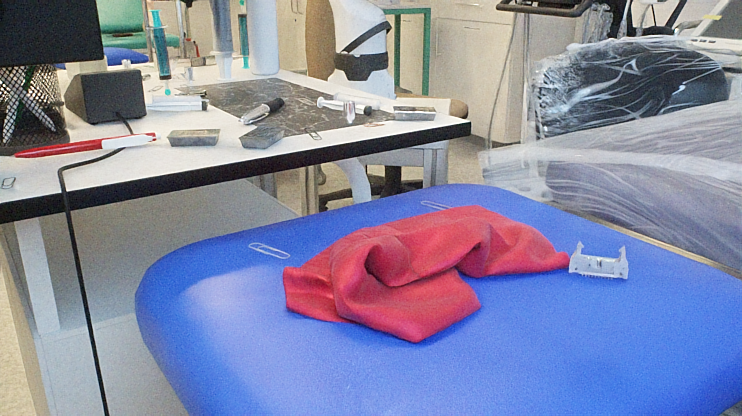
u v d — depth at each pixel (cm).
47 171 59.0
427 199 71.0
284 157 64.3
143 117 79.7
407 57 402.5
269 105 80.1
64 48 60.3
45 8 58.4
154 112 82.4
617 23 238.4
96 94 74.8
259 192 109.5
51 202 53.3
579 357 42.6
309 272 49.8
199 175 59.8
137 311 54.0
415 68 398.1
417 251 54.0
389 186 263.5
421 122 76.5
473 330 45.4
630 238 61.5
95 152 64.9
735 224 68.3
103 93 75.2
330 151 67.1
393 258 49.8
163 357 48.3
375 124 75.4
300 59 510.0
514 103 342.6
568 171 85.8
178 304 50.0
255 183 132.3
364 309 44.6
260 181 132.3
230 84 100.8
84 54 61.4
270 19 106.1
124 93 76.6
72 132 72.7
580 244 52.1
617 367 41.8
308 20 241.0
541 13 216.6
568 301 49.3
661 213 75.0
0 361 172.7
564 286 51.5
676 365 42.6
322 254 57.1
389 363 41.7
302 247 58.9
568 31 349.3
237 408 39.0
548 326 46.0
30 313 71.8
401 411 37.4
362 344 43.8
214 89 96.9
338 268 46.9
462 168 333.4
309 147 66.3
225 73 104.6
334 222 64.8
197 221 97.3
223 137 70.3
